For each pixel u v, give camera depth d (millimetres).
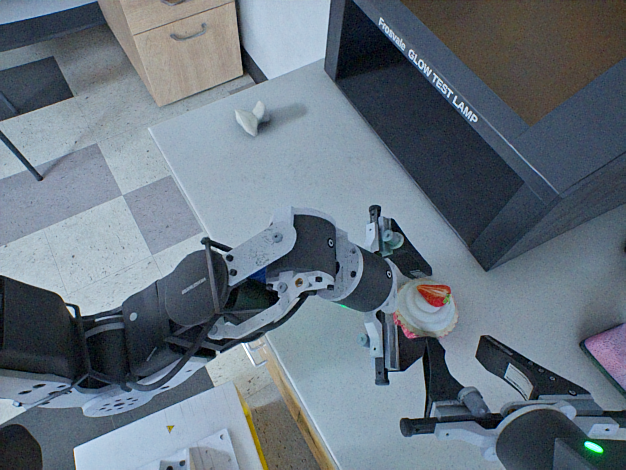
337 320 490
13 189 1668
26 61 2003
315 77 678
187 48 1679
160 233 1576
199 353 397
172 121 634
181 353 350
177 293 341
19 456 237
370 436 434
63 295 1463
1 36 1989
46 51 2037
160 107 1874
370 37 662
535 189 394
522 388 365
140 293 375
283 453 1234
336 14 578
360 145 613
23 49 2040
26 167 1619
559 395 334
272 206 564
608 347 445
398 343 387
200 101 1892
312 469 1216
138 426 833
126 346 394
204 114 641
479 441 303
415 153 592
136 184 1681
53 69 1982
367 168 594
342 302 363
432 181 569
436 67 447
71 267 1512
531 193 400
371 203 566
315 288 338
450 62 440
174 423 835
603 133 361
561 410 306
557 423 285
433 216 556
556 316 493
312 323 488
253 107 648
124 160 1736
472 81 425
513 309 497
